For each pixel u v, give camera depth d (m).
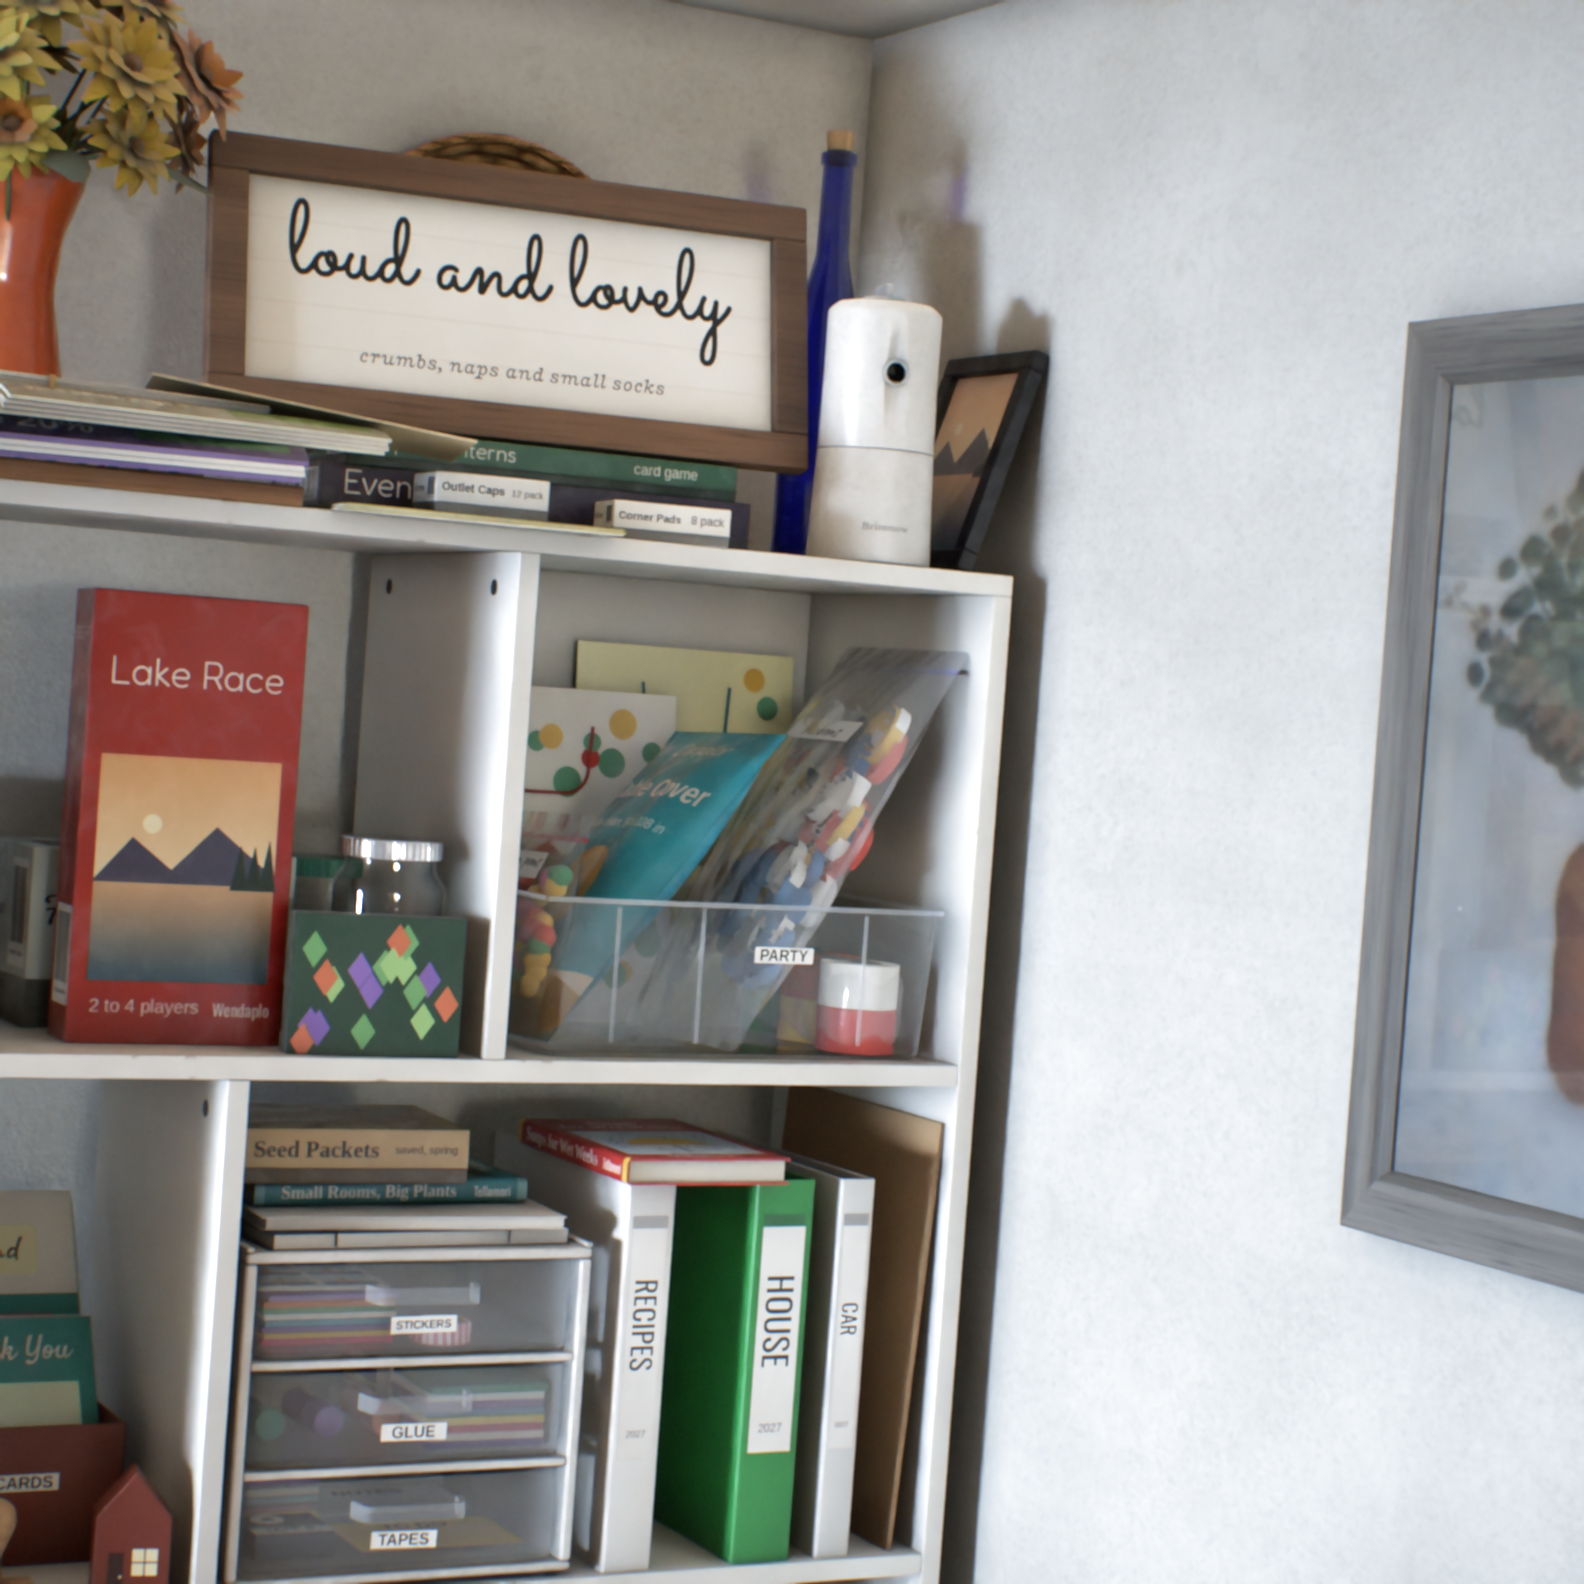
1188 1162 2.337
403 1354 2.462
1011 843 2.569
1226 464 2.341
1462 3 2.136
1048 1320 2.487
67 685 2.530
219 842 2.296
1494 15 2.107
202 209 2.559
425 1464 2.339
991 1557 2.540
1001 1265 2.549
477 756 2.376
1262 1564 2.237
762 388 2.526
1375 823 2.134
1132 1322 2.388
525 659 2.333
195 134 2.406
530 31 2.682
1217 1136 2.308
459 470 2.403
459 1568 2.356
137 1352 2.393
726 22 2.766
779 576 2.447
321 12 2.596
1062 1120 2.484
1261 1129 2.263
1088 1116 2.453
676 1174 2.401
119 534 2.543
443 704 2.439
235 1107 2.249
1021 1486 2.508
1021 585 2.576
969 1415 2.579
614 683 2.676
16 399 2.087
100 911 2.260
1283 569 2.275
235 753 2.298
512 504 2.322
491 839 2.345
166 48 2.285
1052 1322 2.482
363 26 2.614
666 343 2.500
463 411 2.418
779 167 2.797
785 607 2.762
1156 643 2.407
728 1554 2.466
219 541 2.581
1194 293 2.387
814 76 2.808
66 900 2.271
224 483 2.217
